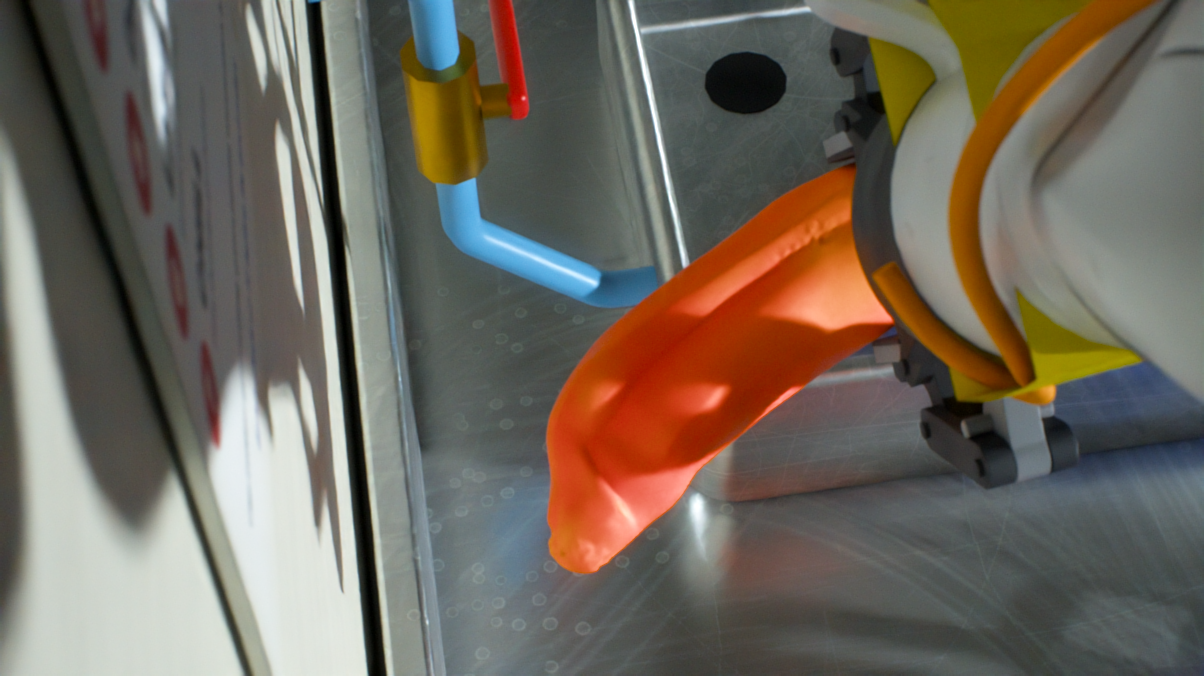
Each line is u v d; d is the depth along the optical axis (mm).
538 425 894
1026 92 389
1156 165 324
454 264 942
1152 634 831
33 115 279
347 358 867
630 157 903
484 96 764
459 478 881
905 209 494
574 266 845
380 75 1006
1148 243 325
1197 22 333
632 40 908
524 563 858
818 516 865
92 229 312
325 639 596
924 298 507
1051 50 380
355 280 824
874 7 488
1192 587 842
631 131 885
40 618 243
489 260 828
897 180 501
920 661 828
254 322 467
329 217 877
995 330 453
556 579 854
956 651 830
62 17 280
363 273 825
